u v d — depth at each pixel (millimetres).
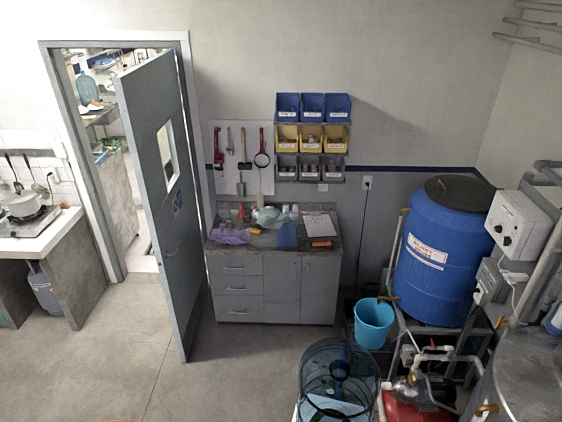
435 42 2247
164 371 2658
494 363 1202
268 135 2577
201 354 2779
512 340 1265
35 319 3071
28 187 2899
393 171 2727
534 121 2022
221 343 2862
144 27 2258
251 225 2751
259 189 2815
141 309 3161
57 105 2533
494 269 1753
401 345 2326
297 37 2259
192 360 2735
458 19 2176
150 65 1944
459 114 2480
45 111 2570
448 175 2199
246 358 2748
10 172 2845
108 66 5883
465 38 2229
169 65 2238
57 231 2674
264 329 2976
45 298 2949
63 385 2568
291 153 2419
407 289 2274
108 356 2766
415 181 2765
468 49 2262
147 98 1911
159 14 2217
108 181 3344
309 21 2209
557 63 1853
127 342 2873
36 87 2481
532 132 2038
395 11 2165
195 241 2908
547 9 1840
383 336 2391
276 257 2538
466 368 2672
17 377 2621
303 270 2594
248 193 2838
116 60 6245
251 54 2321
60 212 2895
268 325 3007
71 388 2549
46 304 2987
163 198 2172
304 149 2404
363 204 2890
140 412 2406
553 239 1354
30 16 2248
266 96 2460
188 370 2665
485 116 2481
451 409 1972
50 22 2262
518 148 2163
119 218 3568
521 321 1630
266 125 2538
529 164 2060
